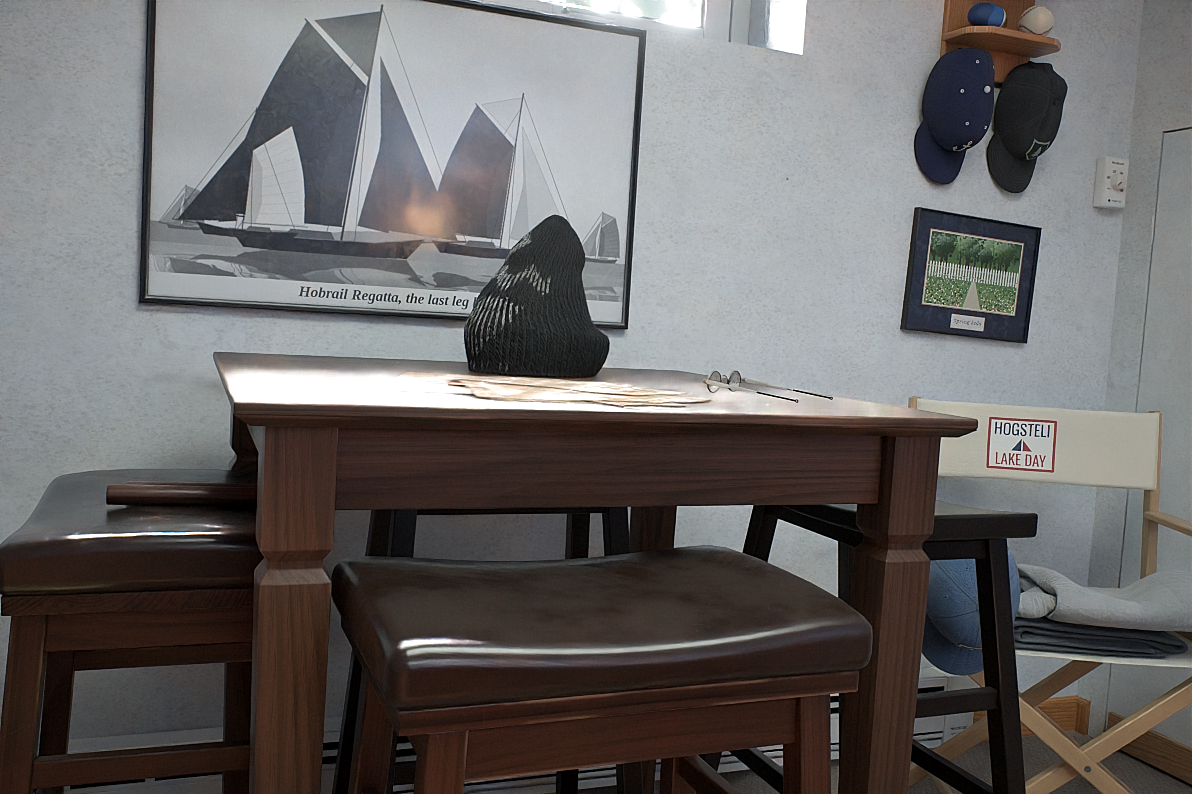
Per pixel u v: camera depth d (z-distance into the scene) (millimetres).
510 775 877
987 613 1516
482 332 1523
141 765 1142
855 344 2318
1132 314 2533
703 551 1186
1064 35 2451
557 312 1522
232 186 1810
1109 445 2250
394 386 1173
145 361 1795
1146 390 2490
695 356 2177
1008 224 2422
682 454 1145
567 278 1552
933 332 2371
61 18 1703
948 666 1886
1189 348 2387
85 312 1755
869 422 1171
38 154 1709
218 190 1802
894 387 2366
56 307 1738
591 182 2047
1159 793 2300
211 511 1275
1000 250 2425
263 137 1821
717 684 930
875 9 2258
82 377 1762
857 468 1231
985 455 2254
